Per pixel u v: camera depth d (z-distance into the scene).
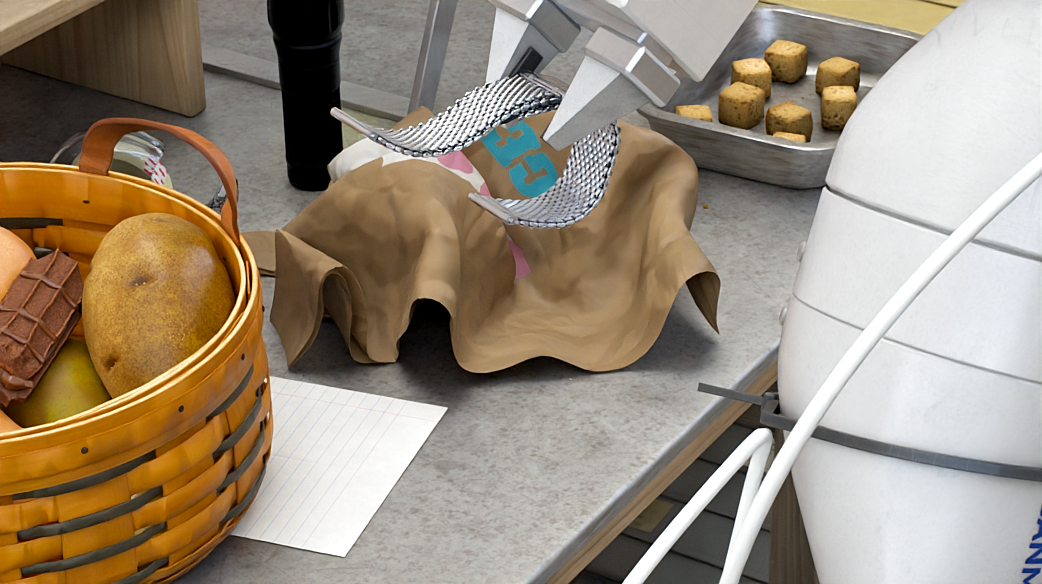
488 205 0.943
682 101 1.466
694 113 1.435
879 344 0.649
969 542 0.649
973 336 0.640
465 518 1.139
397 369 1.249
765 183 1.411
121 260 1.115
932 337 0.642
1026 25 0.644
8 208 1.214
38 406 1.114
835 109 1.450
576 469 1.171
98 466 1.029
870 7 1.988
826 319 0.661
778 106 1.442
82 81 1.527
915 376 0.644
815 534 0.670
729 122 1.461
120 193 1.198
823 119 1.455
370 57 1.561
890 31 1.499
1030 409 0.644
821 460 0.662
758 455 0.671
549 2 0.940
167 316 1.102
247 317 1.087
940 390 0.643
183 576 1.105
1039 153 0.634
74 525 1.035
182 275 1.112
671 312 1.292
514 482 1.163
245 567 1.110
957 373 0.642
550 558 1.113
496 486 1.160
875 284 0.650
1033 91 0.636
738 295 1.306
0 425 1.080
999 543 0.652
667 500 2.155
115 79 1.511
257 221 1.382
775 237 1.358
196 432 1.065
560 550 1.118
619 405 1.218
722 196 1.399
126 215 1.203
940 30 0.668
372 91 1.508
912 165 0.646
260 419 1.127
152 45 1.482
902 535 0.649
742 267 1.331
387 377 1.242
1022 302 0.638
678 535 0.638
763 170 1.400
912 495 0.647
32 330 1.108
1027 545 0.656
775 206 1.388
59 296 1.125
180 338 1.101
